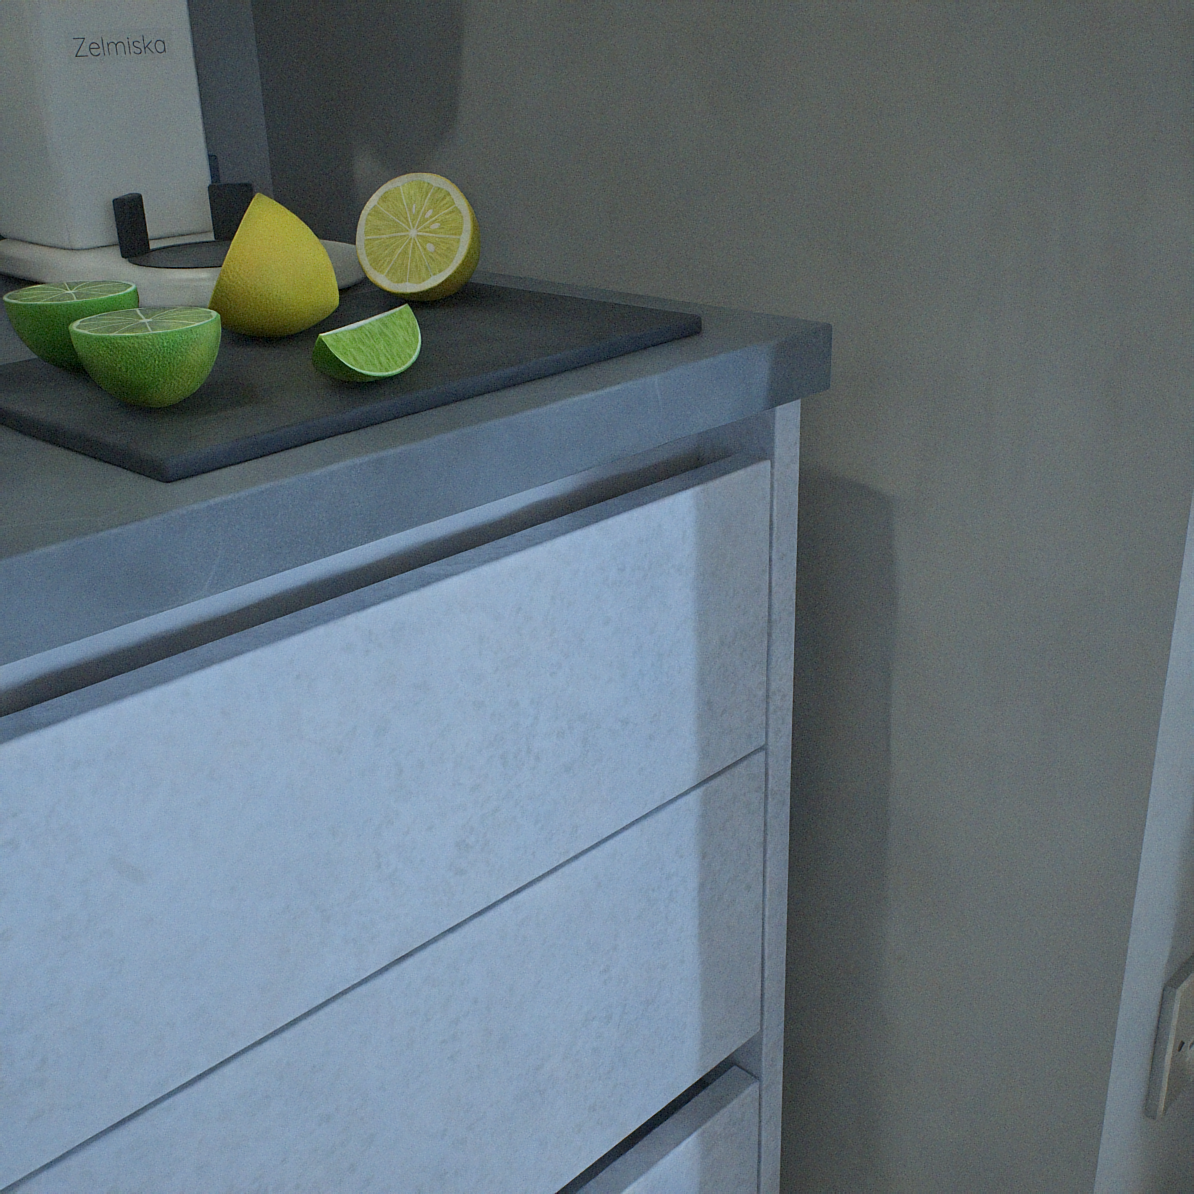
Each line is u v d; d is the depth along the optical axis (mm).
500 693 548
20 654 375
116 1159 471
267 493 418
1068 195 566
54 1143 452
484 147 804
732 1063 795
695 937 693
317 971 516
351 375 481
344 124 891
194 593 408
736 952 724
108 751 430
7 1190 446
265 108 948
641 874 647
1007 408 614
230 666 454
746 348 565
